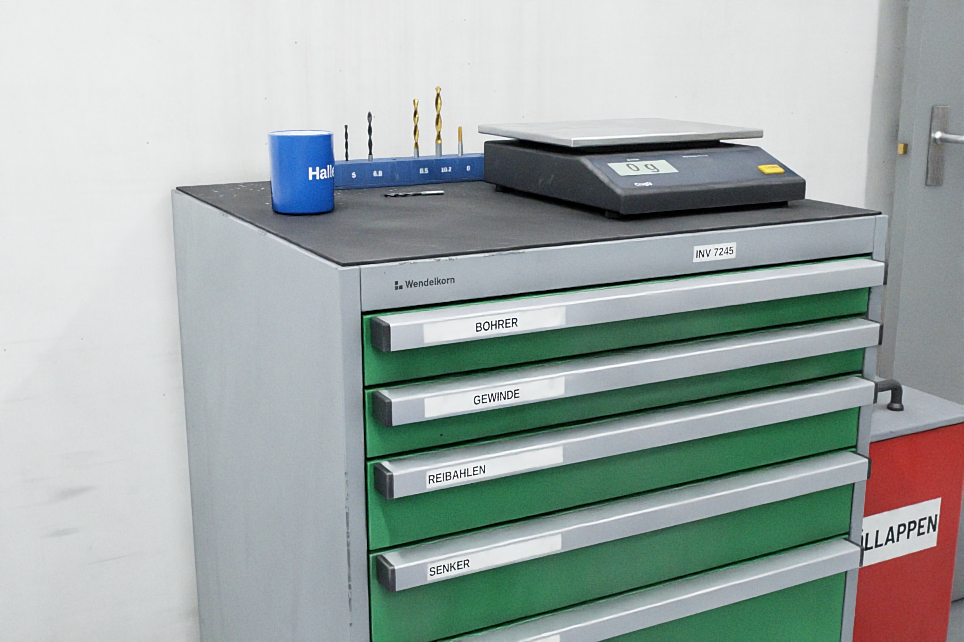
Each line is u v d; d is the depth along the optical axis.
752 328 1.375
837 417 1.473
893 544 1.973
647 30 2.011
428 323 1.132
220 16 1.669
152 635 1.822
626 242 1.263
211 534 1.703
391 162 1.666
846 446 1.492
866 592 1.968
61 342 1.662
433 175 1.701
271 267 1.300
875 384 1.443
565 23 1.933
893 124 2.329
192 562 1.827
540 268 1.219
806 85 2.203
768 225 1.361
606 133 1.476
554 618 1.318
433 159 1.695
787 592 1.498
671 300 1.265
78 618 1.760
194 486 1.765
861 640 1.989
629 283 1.283
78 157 1.620
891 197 2.370
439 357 1.185
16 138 1.577
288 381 1.292
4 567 1.692
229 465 1.564
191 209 1.589
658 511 1.321
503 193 1.602
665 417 1.314
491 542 1.230
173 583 1.820
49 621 1.740
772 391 1.409
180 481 1.790
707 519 1.405
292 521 1.339
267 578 1.462
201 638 1.847
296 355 1.257
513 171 1.562
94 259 1.659
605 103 2.003
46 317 1.645
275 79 1.726
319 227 1.324
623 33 1.990
